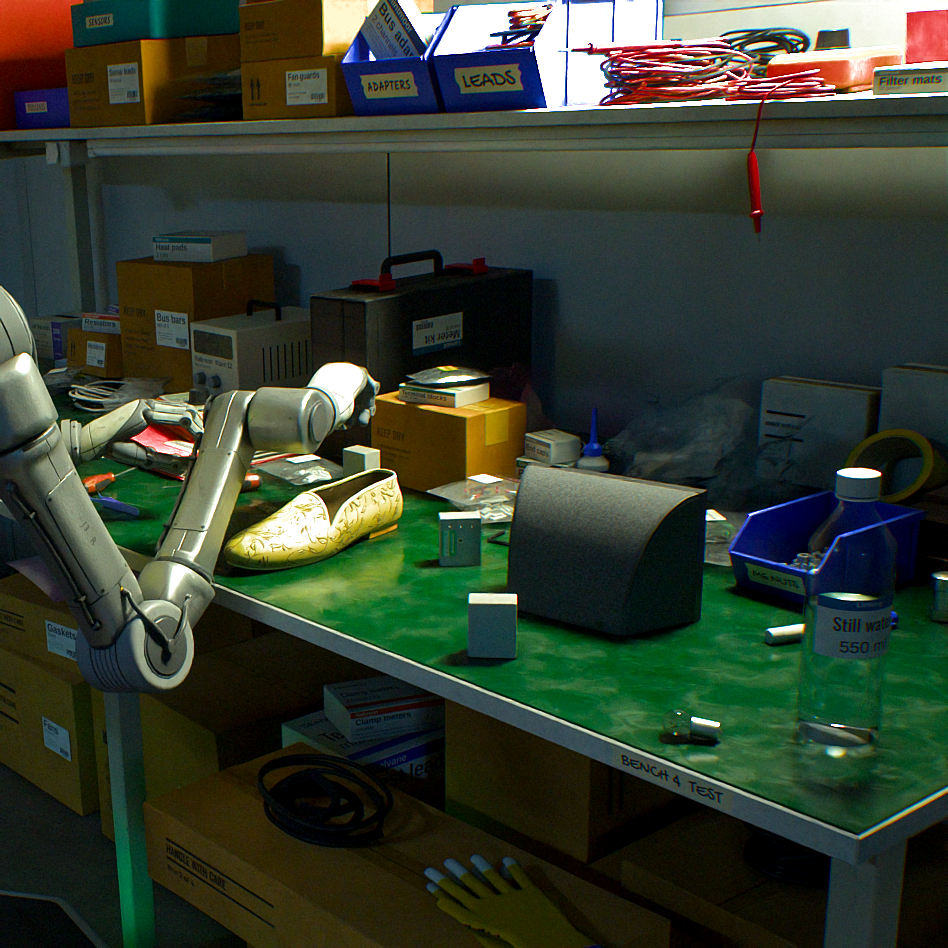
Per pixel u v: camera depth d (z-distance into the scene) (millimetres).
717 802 1157
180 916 2502
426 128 1979
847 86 1550
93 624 1544
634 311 2146
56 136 2784
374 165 2535
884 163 1788
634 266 2129
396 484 1826
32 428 1447
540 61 1798
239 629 2708
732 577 1586
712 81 1702
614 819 1857
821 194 1865
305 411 1677
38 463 1474
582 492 1496
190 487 1698
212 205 2952
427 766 2180
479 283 2162
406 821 1780
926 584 1523
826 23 1811
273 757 1975
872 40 1768
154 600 1578
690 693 1311
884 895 1171
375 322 2070
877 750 1181
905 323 1810
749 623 1458
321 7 2123
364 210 2581
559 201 2217
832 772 1151
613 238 2149
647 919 1541
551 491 1520
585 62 1843
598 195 2154
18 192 3601
